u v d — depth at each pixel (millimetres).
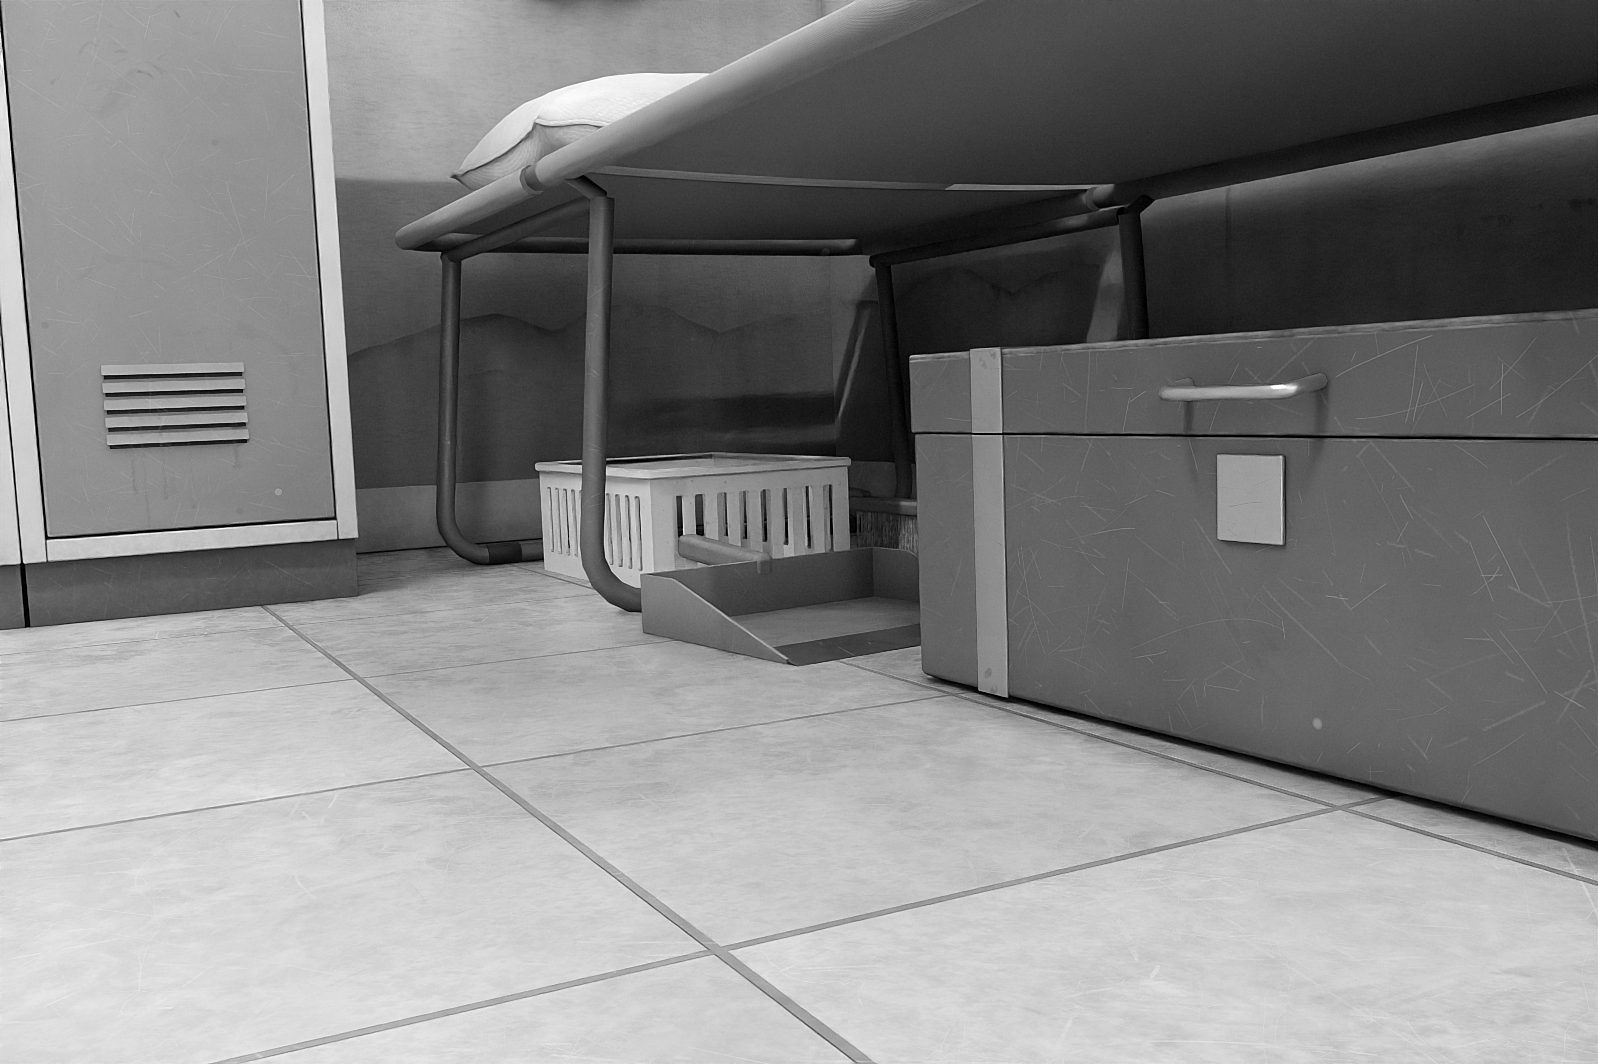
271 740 849
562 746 808
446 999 470
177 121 1362
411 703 939
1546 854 570
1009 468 854
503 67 1953
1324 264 1378
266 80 1395
